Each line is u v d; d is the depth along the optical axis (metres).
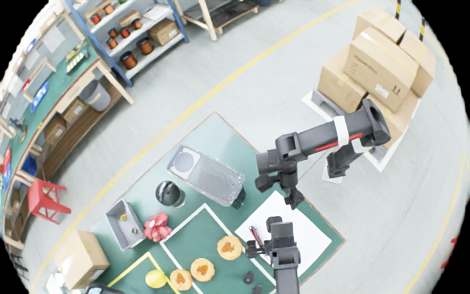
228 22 2.229
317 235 0.779
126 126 2.079
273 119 1.812
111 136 2.079
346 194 1.503
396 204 1.380
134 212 0.941
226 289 0.769
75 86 1.497
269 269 0.770
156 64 2.314
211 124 1.022
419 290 0.996
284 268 0.463
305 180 1.600
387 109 1.204
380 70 1.036
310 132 0.522
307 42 2.055
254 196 0.878
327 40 2.030
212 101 1.979
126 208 0.956
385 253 1.275
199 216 0.889
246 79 2.000
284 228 0.562
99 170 1.970
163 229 0.803
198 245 0.849
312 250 0.763
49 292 0.851
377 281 1.210
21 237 1.948
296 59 1.993
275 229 0.571
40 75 1.574
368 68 1.114
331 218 1.469
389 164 1.497
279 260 0.485
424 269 1.076
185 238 0.867
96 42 1.565
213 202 0.898
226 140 0.981
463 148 1.256
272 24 2.235
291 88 1.885
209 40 2.294
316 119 1.745
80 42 1.633
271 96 1.891
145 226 0.879
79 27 1.589
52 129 1.954
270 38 2.151
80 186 1.958
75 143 2.009
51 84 1.564
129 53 2.068
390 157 1.511
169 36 2.161
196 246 0.848
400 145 1.523
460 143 1.297
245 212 0.862
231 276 0.785
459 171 1.223
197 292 0.781
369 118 0.437
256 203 0.867
